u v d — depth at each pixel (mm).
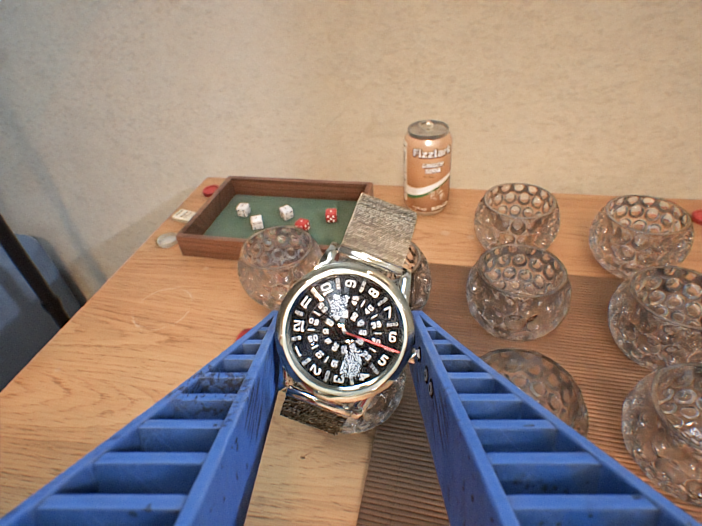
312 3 624
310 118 732
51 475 396
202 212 658
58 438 424
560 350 450
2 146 935
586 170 680
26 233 1099
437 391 106
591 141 651
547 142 667
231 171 837
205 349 495
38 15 732
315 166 787
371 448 390
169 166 864
